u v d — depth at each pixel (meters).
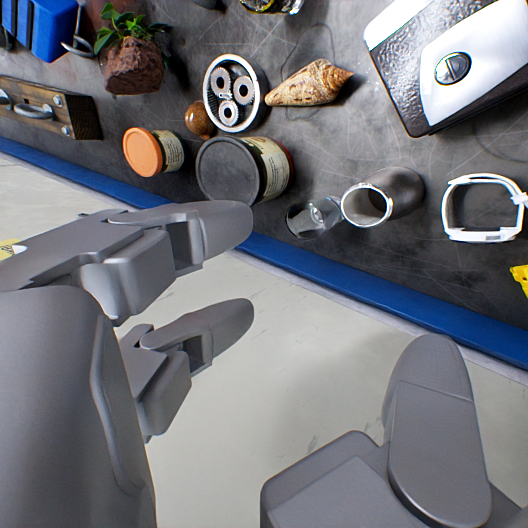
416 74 0.260
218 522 0.146
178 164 0.514
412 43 0.254
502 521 0.056
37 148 0.803
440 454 0.061
